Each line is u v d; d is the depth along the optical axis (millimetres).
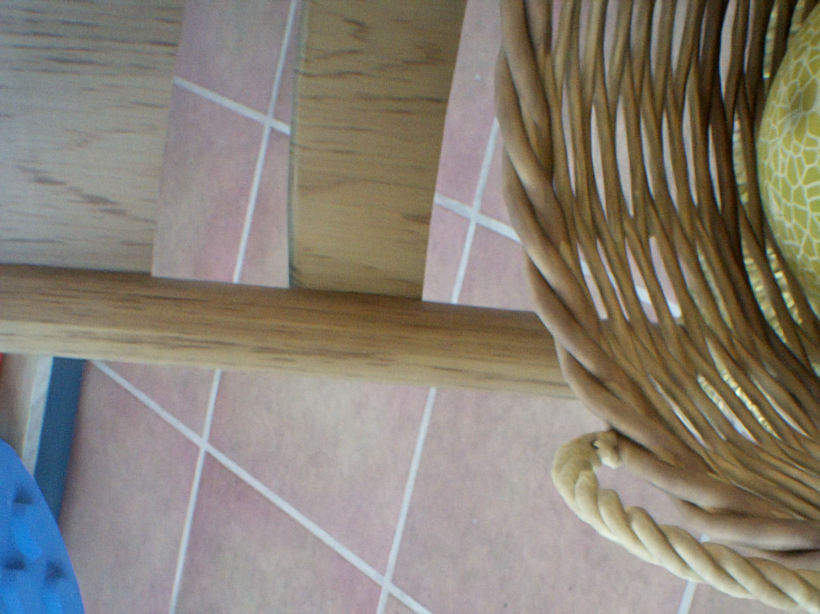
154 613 2071
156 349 649
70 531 2234
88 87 624
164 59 634
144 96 635
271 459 1861
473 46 1575
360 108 675
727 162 629
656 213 613
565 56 596
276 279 1840
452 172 1606
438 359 702
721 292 611
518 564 1558
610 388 564
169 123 2004
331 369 687
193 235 1970
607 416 558
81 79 622
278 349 670
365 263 694
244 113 1880
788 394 588
